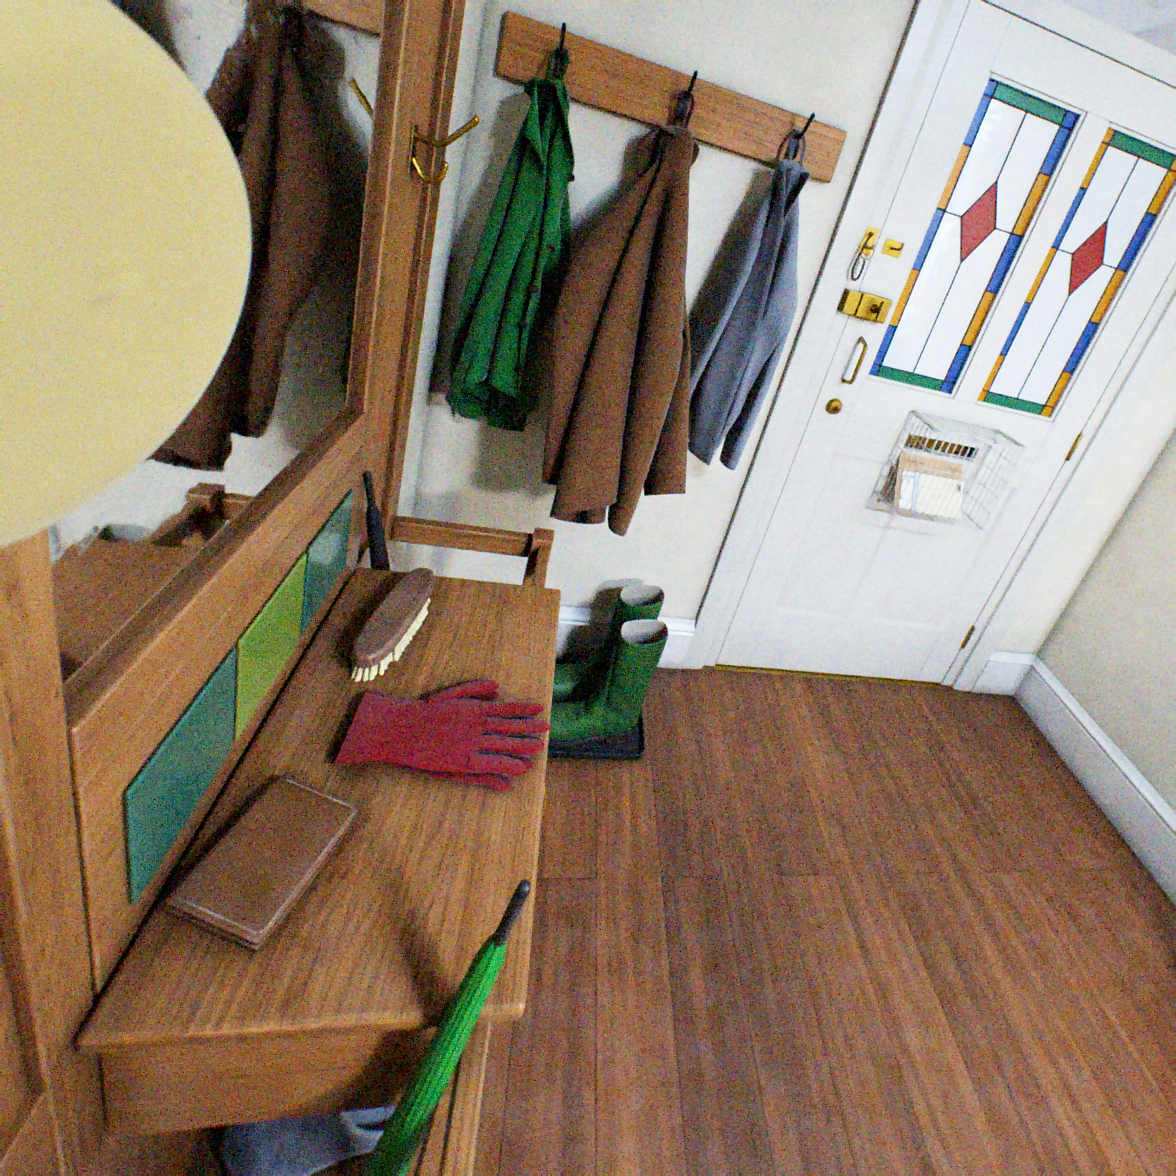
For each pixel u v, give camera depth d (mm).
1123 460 1874
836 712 1875
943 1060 1132
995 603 2025
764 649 1923
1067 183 1485
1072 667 2021
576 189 1291
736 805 1491
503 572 1636
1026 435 1771
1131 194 1548
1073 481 1852
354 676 683
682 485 1201
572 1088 961
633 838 1348
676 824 1405
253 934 450
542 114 1177
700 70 1244
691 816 1433
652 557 1703
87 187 143
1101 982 1346
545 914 1168
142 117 154
